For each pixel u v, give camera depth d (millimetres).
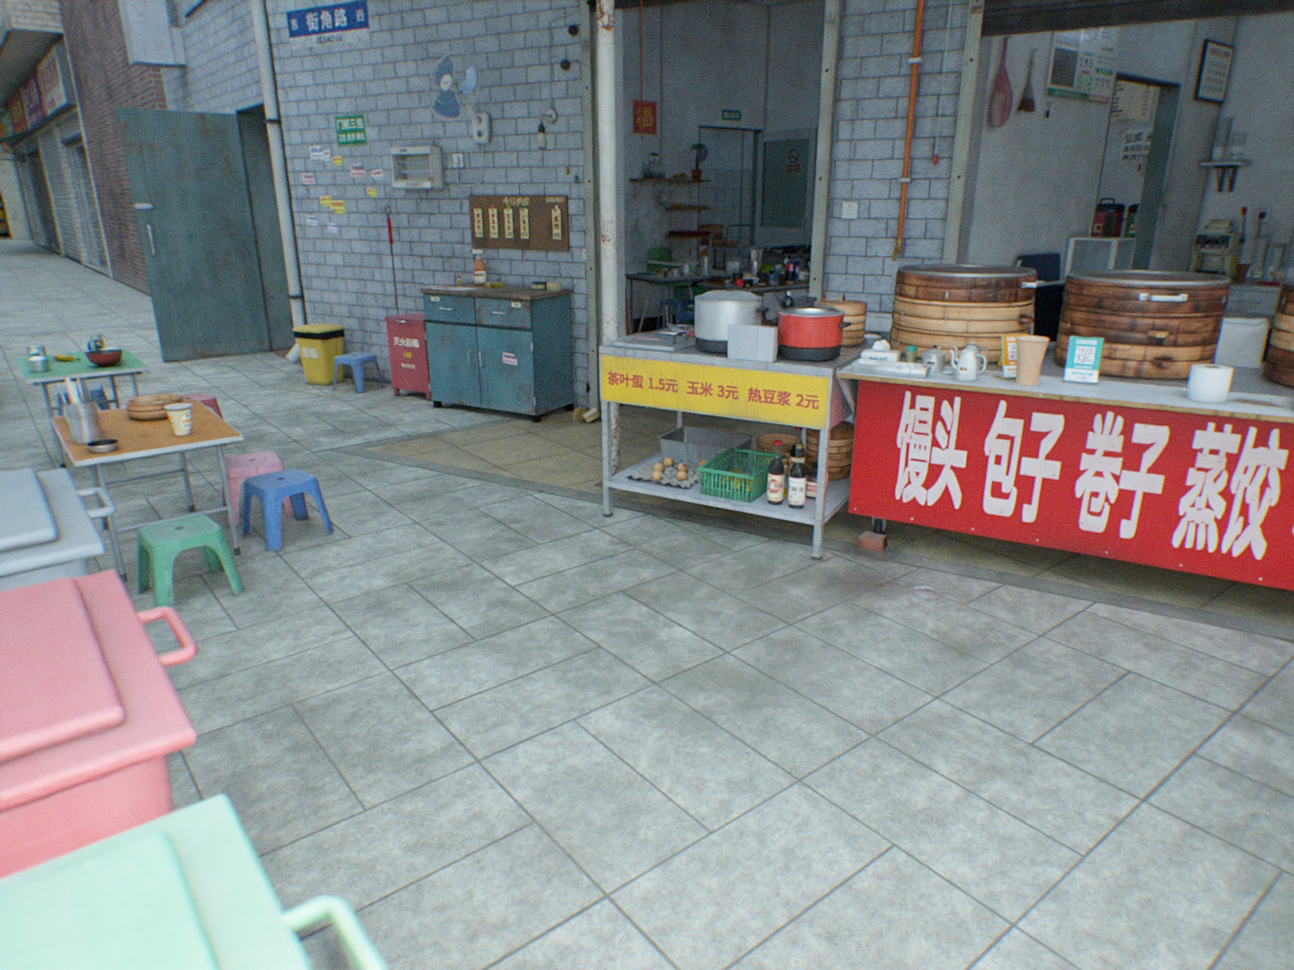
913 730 2300
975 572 3265
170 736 844
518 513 3880
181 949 576
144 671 957
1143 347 2891
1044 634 2806
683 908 1725
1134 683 2521
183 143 7094
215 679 2547
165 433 3299
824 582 3183
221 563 3260
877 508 3440
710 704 2419
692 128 8849
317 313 6771
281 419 5528
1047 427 3041
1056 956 1615
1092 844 1895
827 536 3613
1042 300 5012
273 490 3439
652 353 3480
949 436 3219
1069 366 2887
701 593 3095
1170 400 2642
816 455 3754
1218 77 5941
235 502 3713
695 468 3876
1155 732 2290
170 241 7217
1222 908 1724
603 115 3704
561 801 2030
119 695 911
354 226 6316
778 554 3432
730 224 14384
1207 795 2049
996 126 4398
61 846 821
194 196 7237
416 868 1828
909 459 3320
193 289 7409
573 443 4981
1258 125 5979
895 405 3288
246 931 618
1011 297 3129
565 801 2030
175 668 2605
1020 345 2830
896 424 3306
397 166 5869
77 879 635
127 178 11955
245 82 6948
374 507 3957
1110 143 6746
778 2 8905
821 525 3326
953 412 3188
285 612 2957
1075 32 4706
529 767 2152
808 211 9020
